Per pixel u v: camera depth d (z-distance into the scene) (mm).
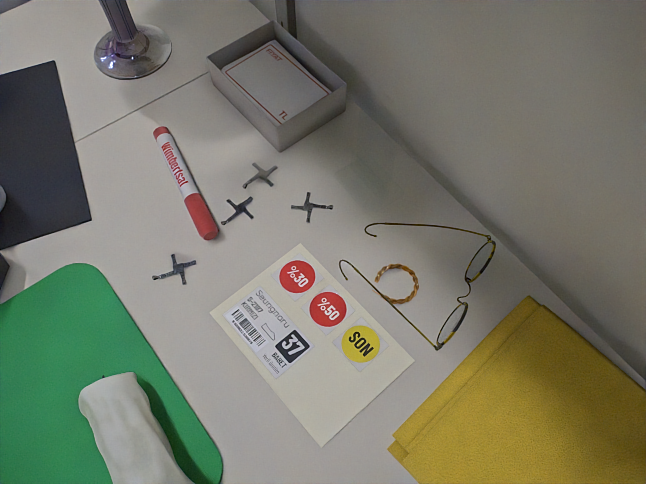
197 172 547
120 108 588
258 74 575
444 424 420
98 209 527
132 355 455
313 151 558
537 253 491
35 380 445
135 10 661
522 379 435
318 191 535
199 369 453
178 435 424
